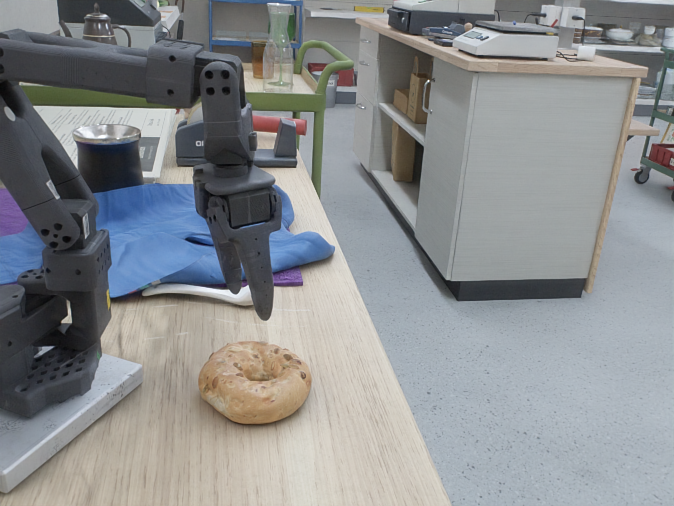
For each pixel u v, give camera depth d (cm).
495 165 240.3
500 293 262.6
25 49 39.7
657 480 172.2
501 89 229.3
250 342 54.1
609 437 187.5
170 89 42.3
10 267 69.0
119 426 47.7
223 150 44.8
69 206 46.7
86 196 48.5
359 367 56.6
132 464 44.2
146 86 41.3
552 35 231.9
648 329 248.6
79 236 46.1
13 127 42.4
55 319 49.1
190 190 90.9
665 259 314.5
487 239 251.9
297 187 102.1
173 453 45.4
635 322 253.2
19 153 42.3
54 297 49.1
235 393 47.9
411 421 50.2
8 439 43.1
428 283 274.5
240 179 44.9
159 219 84.2
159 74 41.0
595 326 248.3
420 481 44.3
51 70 40.3
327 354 58.2
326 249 75.0
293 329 61.9
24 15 217.6
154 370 54.4
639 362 226.2
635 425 193.4
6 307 44.7
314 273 73.6
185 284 66.0
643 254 318.8
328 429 48.7
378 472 44.9
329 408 51.1
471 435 184.7
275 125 127.2
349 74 626.8
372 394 53.1
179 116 143.7
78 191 48.2
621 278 290.8
